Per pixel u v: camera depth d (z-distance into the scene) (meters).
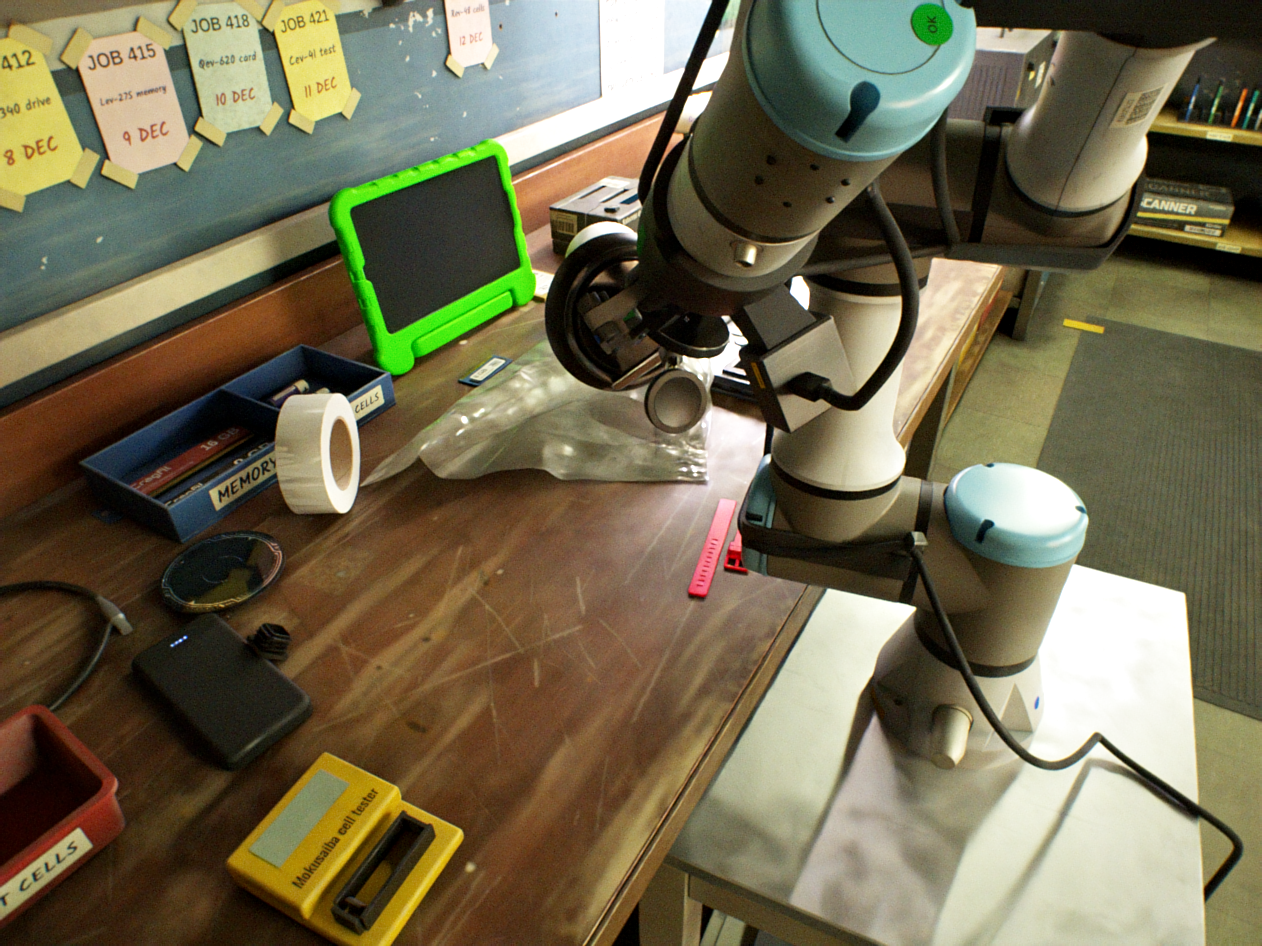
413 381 0.950
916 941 0.513
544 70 1.273
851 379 0.394
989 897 0.534
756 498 0.580
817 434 0.538
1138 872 0.543
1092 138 0.349
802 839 0.571
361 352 1.010
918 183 0.435
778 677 0.687
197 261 0.853
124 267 0.812
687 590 0.668
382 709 0.578
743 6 0.259
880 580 0.563
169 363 0.859
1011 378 2.412
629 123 1.522
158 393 0.858
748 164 0.266
